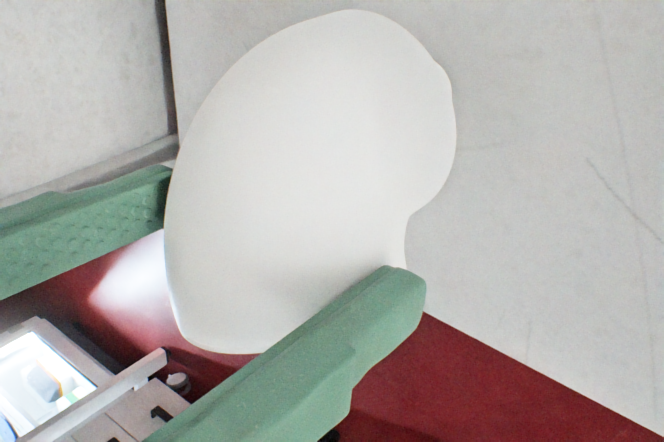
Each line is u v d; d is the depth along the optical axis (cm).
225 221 16.4
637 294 22.2
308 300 16.4
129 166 36.8
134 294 221.5
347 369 13.3
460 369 136.9
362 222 16.9
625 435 117.2
